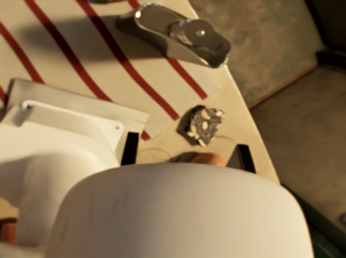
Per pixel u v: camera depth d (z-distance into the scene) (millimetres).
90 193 62
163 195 57
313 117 1160
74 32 291
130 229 51
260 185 66
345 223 646
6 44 268
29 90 293
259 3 1244
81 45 301
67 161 238
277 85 1483
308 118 1173
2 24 254
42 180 202
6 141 236
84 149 265
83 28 293
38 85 295
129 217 53
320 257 449
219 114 381
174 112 373
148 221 52
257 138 440
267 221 55
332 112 1116
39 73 298
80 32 294
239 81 1396
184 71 353
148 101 356
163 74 347
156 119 369
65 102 313
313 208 679
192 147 407
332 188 795
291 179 935
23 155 247
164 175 63
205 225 51
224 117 387
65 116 295
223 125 408
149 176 63
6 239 304
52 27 280
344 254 497
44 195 181
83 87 323
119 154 363
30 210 165
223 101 391
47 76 303
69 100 314
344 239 525
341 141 946
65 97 311
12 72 285
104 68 321
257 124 1330
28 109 296
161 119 371
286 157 1044
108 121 335
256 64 1386
